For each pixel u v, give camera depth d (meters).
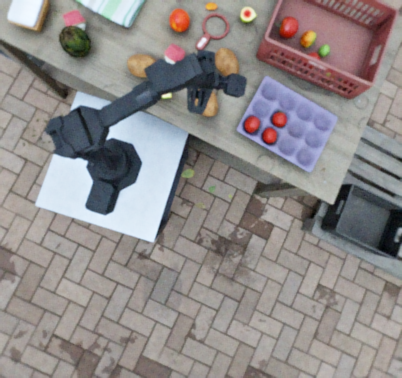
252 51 0.958
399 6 1.942
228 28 0.950
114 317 1.625
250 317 1.685
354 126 0.963
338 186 0.940
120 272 1.649
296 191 1.131
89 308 1.619
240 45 0.956
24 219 1.633
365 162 1.826
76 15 0.859
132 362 1.611
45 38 0.907
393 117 1.868
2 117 1.672
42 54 0.902
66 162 1.012
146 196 1.024
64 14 0.851
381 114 1.863
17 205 1.636
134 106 0.558
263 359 1.668
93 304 1.622
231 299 1.684
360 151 1.679
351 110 0.967
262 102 0.928
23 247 1.619
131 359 1.612
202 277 1.682
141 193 1.023
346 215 1.628
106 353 1.604
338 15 0.981
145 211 1.019
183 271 1.677
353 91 0.911
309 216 1.765
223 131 0.926
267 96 0.944
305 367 1.684
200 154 1.746
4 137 1.664
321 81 0.936
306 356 1.689
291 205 1.762
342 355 1.707
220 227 1.717
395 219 1.588
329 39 0.973
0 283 1.594
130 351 1.616
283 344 1.685
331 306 1.727
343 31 0.980
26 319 1.587
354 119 0.965
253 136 0.901
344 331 1.720
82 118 0.602
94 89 1.487
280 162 0.932
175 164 1.042
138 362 1.615
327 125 0.940
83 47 0.851
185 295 1.669
